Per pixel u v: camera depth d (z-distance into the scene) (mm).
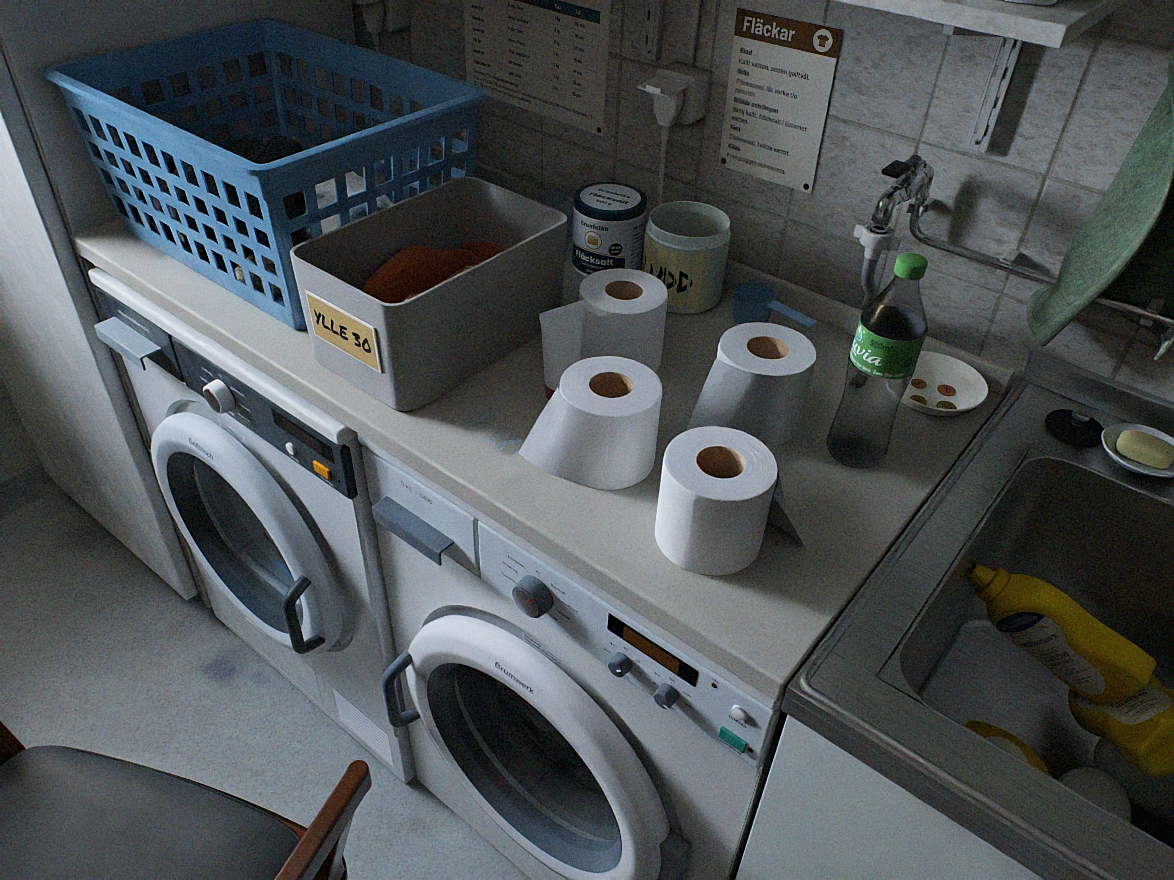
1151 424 1065
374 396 1059
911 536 913
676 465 839
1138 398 1060
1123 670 906
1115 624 1074
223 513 1603
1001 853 736
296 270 1025
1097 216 967
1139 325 1028
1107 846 674
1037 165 1022
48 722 1717
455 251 1190
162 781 1175
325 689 1659
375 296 1083
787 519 898
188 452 1362
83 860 1079
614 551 888
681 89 1195
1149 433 1045
